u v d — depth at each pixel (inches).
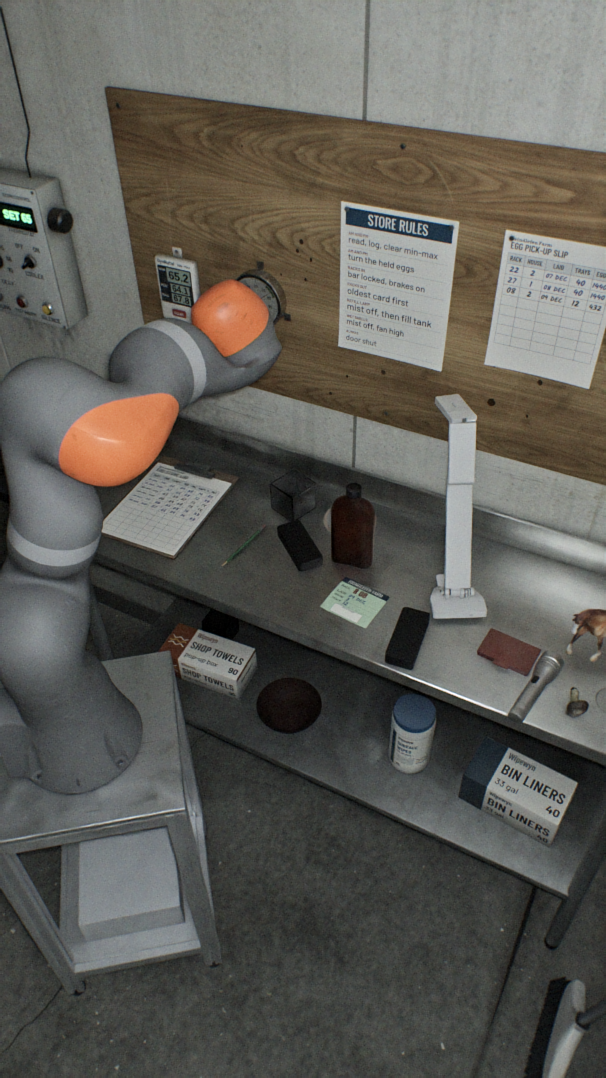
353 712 87.90
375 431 72.27
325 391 71.49
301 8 52.97
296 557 70.38
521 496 69.00
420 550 72.06
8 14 63.75
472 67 50.30
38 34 63.58
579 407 60.66
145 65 60.84
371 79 53.64
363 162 56.89
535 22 47.24
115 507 77.26
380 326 64.50
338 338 67.28
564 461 64.21
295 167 59.59
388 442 72.34
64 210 71.51
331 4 51.95
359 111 55.33
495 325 59.69
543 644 63.99
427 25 50.05
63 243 74.32
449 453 62.90
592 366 57.99
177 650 90.28
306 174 59.52
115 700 60.19
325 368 69.89
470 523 64.79
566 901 73.81
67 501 45.32
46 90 66.48
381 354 66.03
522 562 70.62
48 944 70.68
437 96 52.33
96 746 58.89
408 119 54.10
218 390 51.20
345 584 69.23
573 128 49.72
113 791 60.11
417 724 77.13
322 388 71.44
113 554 72.78
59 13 61.57
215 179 63.47
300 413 75.25
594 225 52.15
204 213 65.94
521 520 69.89
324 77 55.03
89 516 46.26
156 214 68.32
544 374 60.16
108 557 72.59
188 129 61.87
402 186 56.62
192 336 47.59
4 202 71.95
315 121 56.71
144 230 69.99
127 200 68.86
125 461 41.42
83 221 73.36
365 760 83.60
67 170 70.60
